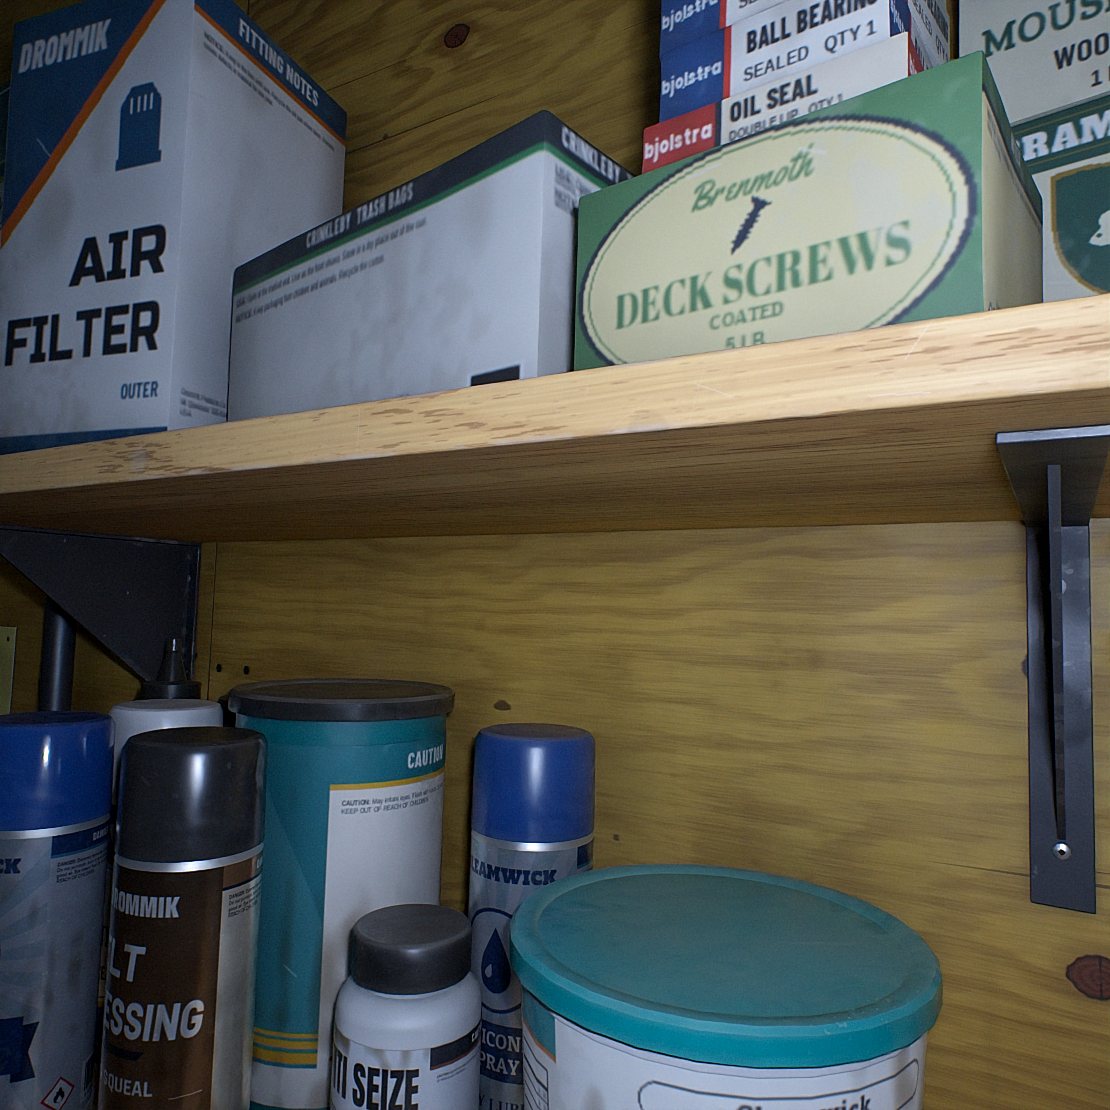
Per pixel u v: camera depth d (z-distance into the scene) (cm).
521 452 24.7
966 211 20.6
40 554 58.9
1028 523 36.0
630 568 47.9
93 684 75.8
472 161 34.7
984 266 20.3
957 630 38.7
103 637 62.7
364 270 39.5
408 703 44.0
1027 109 31.7
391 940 36.1
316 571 61.5
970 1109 36.9
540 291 31.5
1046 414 18.3
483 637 53.0
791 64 24.8
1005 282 22.7
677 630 46.0
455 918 38.8
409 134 59.9
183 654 68.4
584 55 52.3
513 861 40.5
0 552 56.7
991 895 37.1
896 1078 26.8
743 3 26.1
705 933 32.7
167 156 47.4
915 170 21.5
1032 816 36.2
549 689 50.1
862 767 40.4
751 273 24.2
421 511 41.0
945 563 39.2
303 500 37.9
